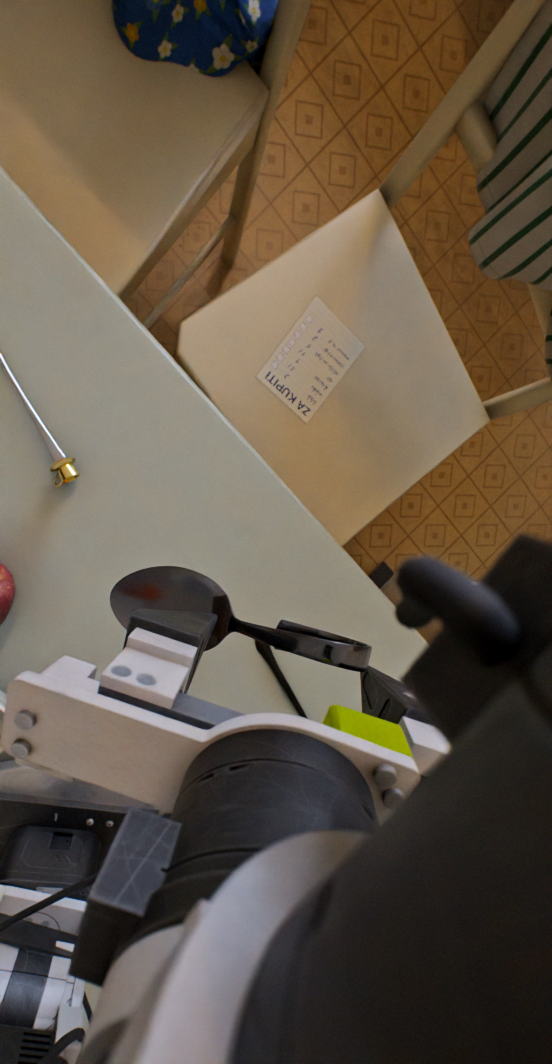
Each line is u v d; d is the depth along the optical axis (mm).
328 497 682
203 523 369
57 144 524
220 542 375
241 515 373
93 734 117
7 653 363
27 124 514
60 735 118
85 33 506
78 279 314
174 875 76
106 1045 59
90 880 252
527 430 1217
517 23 405
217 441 356
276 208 984
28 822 372
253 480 369
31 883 322
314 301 614
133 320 328
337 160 985
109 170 538
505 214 472
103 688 122
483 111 478
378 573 1189
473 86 459
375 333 640
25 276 308
